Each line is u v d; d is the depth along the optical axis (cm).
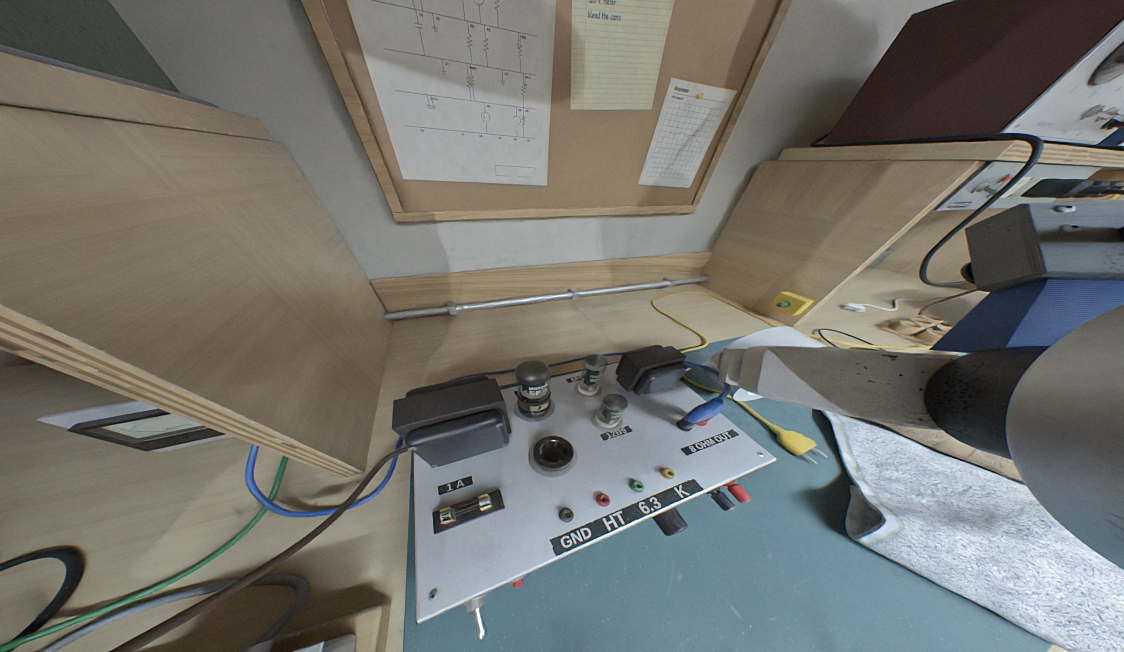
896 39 33.1
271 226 22.2
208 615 17.2
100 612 16.8
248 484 20.8
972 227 9.5
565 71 31.2
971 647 16.6
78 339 9.6
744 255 54.7
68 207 10.3
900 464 25.0
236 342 15.8
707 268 63.6
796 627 17.1
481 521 17.9
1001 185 33.4
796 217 45.0
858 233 38.8
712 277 63.0
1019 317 8.4
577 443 23.1
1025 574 16.9
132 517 21.7
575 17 28.1
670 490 19.8
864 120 37.1
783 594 18.4
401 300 45.9
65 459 25.7
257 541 20.5
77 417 20.3
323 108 28.4
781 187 45.8
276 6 23.1
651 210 48.8
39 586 18.1
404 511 22.5
